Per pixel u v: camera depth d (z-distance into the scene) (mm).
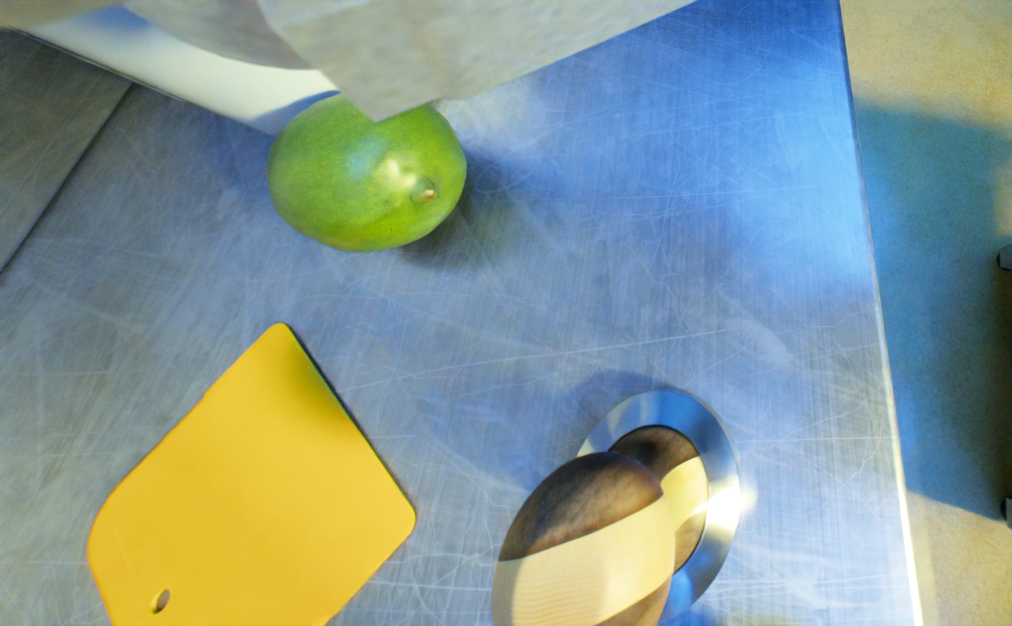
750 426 184
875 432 182
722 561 157
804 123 245
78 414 195
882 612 159
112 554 172
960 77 1139
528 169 239
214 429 189
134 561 171
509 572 103
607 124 249
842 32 273
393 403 193
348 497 177
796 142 240
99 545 173
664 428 171
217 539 173
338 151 181
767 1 284
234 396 194
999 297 908
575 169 238
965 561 733
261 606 164
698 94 256
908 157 1048
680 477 157
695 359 196
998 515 757
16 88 230
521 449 184
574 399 191
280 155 182
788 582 163
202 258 224
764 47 269
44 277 223
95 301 216
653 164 238
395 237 193
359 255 222
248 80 197
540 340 202
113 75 264
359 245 190
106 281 221
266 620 162
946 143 1061
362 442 186
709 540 157
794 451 180
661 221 224
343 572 167
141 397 197
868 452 179
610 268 215
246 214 233
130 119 262
